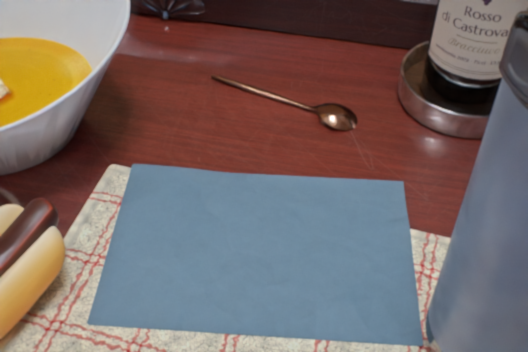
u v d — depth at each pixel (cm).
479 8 51.0
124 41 67.5
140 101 60.9
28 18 59.7
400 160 55.5
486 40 52.5
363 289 46.0
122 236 49.3
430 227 50.5
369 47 66.7
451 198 52.5
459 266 36.2
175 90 62.0
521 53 26.7
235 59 65.3
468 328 37.4
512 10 50.7
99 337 43.5
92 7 56.8
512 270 32.8
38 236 44.5
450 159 55.5
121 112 59.8
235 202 51.6
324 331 43.7
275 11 66.8
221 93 61.7
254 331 43.7
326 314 44.6
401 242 48.8
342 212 50.9
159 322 44.2
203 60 65.2
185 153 56.1
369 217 50.6
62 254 44.2
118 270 47.2
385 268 47.2
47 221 44.7
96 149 56.5
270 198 51.9
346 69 64.2
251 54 65.9
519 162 29.4
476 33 52.4
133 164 54.5
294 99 61.0
